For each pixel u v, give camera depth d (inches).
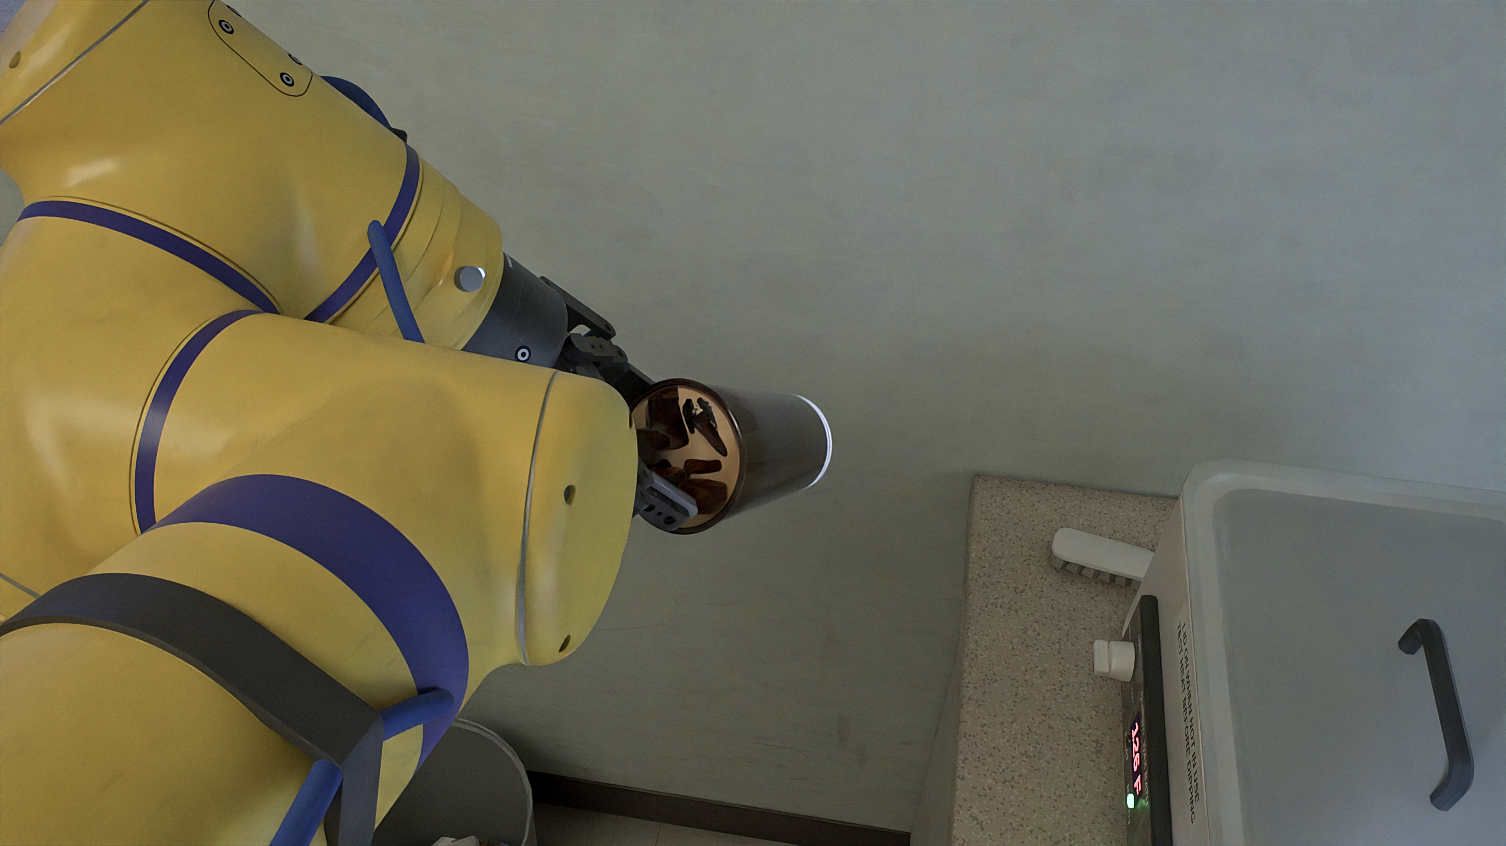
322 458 13.17
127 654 10.04
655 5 30.81
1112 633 37.94
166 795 9.33
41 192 16.98
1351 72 28.96
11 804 8.62
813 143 33.16
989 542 40.27
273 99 17.95
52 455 15.31
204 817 9.48
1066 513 41.03
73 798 8.86
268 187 17.79
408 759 12.19
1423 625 27.85
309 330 16.08
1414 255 32.55
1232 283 34.30
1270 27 28.47
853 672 54.26
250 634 10.64
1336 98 29.53
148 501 15.18
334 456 13.23
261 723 10.28
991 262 35.23
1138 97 30.43
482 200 36.81
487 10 31.77
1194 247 33.59
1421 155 30.29
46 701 9.43
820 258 36.24
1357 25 28.07
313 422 14.15
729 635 53.69
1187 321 35.63
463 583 13.19
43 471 15.26
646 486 23.69
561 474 14.45
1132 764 32.08
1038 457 41.27
